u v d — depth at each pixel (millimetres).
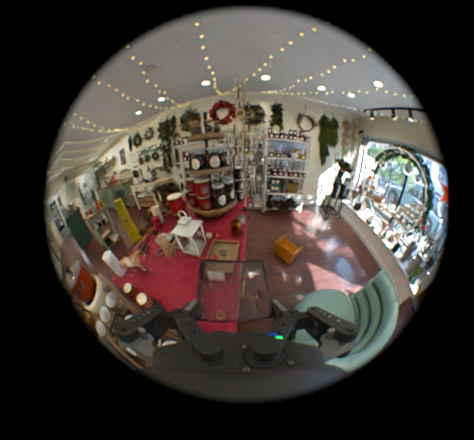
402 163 1299
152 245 561
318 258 1236
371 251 1030
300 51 293
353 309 312
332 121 1513
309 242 1512
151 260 462
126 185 2256
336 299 434
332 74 473
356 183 1862
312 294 532
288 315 60
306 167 2157
